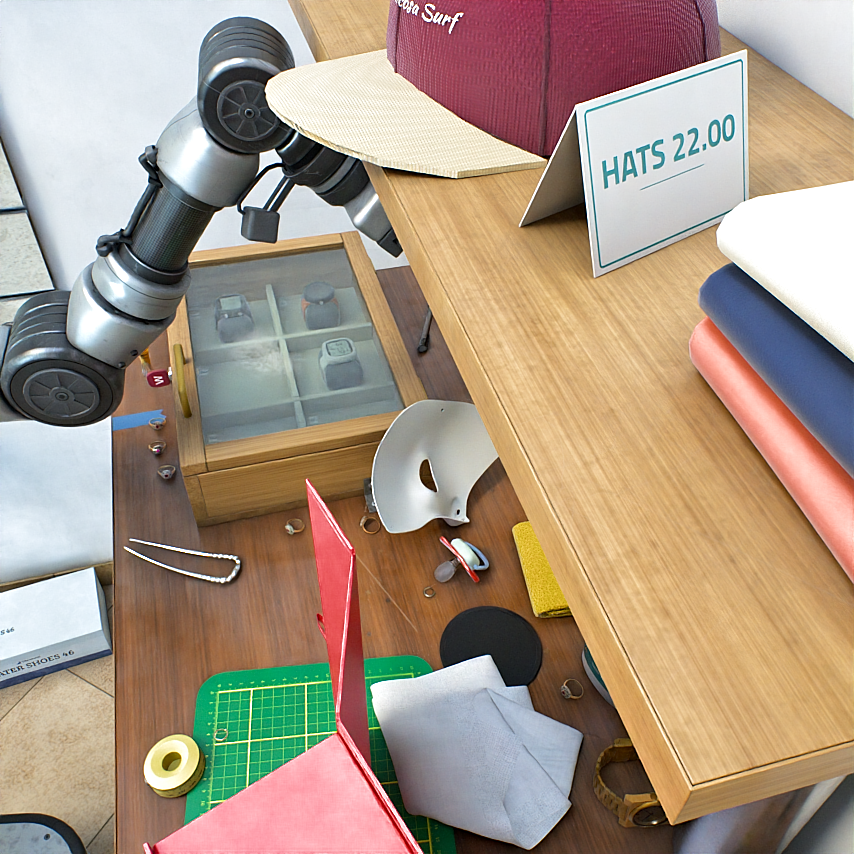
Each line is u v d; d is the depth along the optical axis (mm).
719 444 287
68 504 1742
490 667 794
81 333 692
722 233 270
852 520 240
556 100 414
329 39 546
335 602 543
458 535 916
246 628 829
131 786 719
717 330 295
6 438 1585
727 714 217
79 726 1696
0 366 724
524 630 829
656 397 304
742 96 375
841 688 223
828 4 478
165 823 698
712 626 236
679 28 416
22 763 1643
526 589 867
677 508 267
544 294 349
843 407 237
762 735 213
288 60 585
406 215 392
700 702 220
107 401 743
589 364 317
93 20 1148
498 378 310
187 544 902
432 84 430
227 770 725
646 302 346
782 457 263
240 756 734
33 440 1605
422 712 735
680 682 223
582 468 278
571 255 370
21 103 1195
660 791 221
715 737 213
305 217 1435
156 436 1017
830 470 250
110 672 1781
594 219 347
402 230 403
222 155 592
